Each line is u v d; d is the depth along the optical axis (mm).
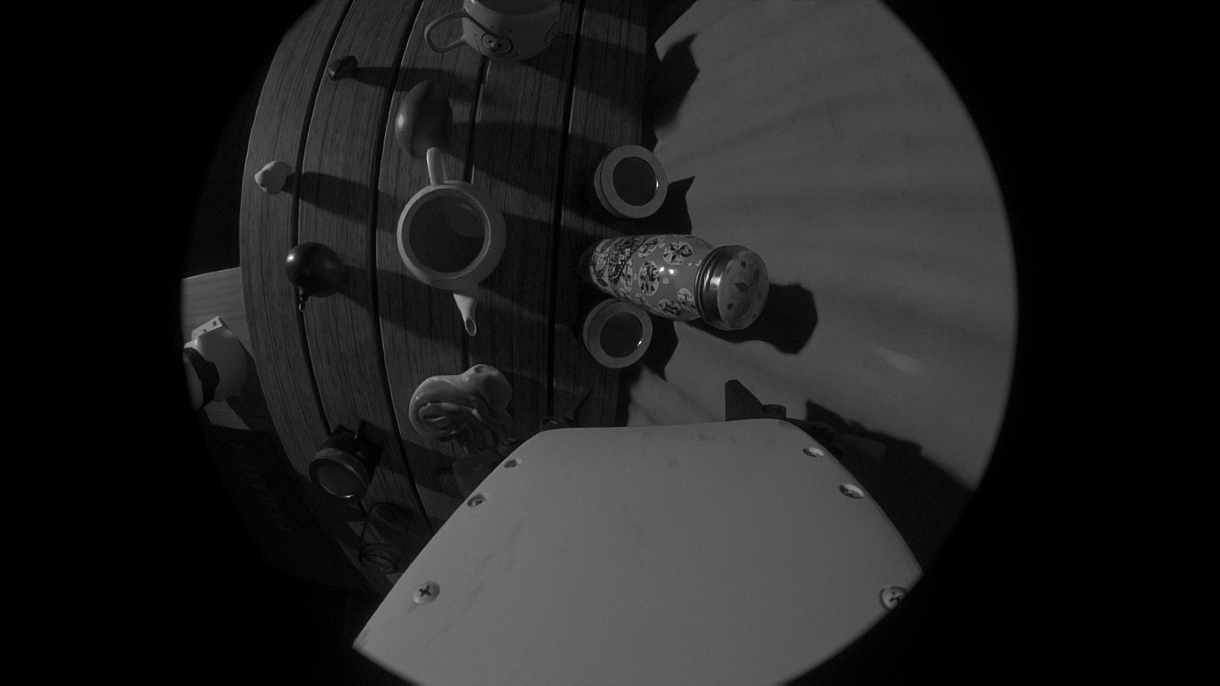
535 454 74
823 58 134
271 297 229
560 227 367
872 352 135
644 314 325
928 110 74
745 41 203
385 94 237
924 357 102
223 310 261
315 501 290
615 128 358
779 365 199
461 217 310
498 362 375
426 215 290
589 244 354
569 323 401
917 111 81
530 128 319
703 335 293
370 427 319
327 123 214
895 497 97
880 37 81
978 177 53
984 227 60
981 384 62
